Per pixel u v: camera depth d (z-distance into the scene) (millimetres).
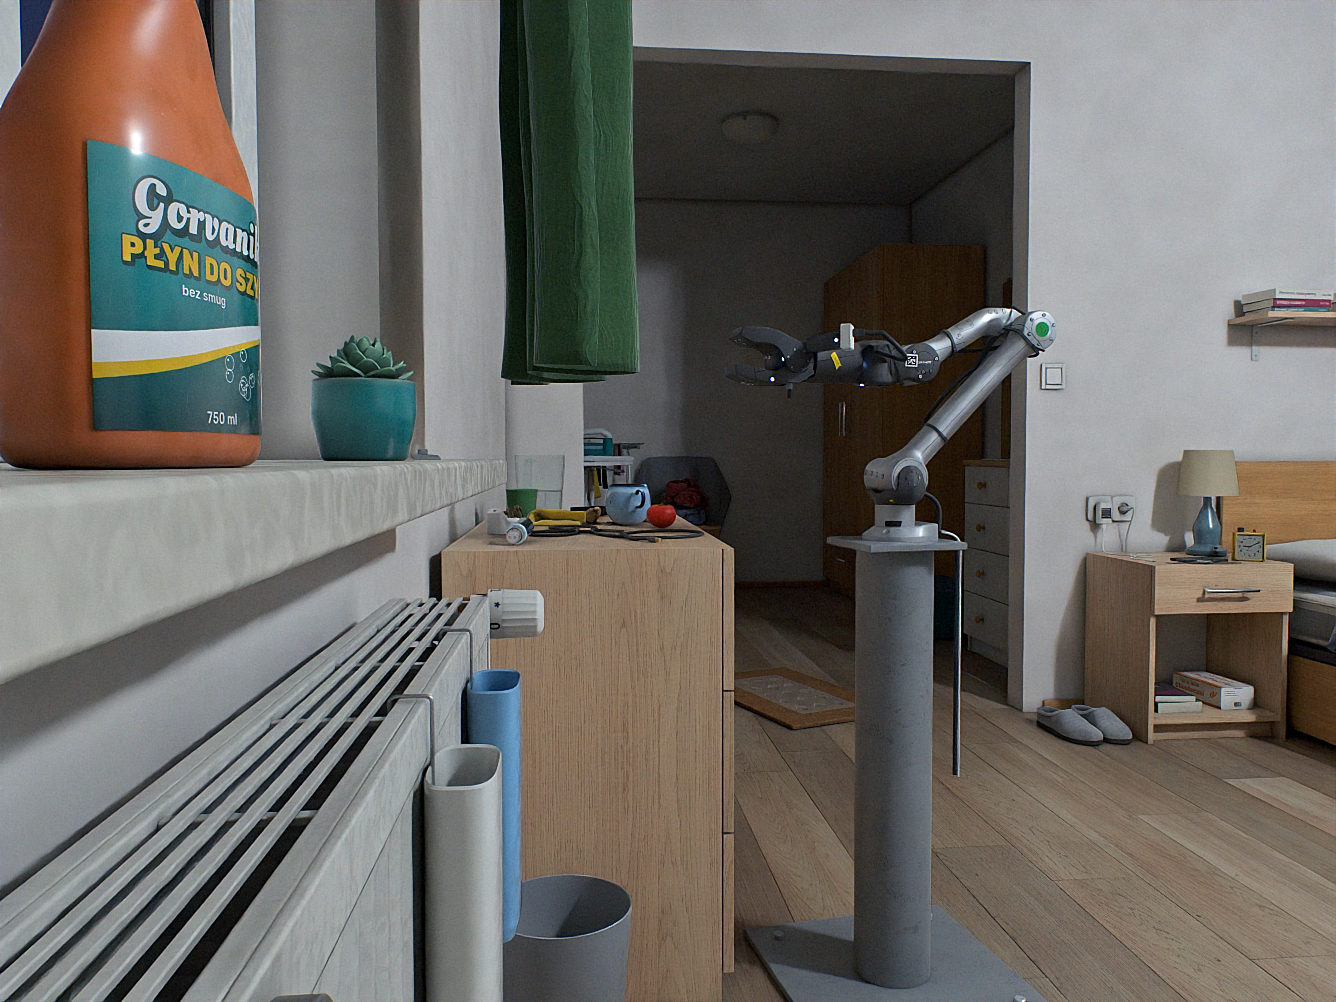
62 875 339
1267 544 3405
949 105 4690
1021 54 3289
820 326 6523
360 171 1121
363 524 386
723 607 1540
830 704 3422
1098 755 2892
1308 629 3002
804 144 5275
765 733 3126
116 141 302
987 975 1647
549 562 1509
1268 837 2271
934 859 2151
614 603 1521
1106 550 3388
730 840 1556
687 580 1531
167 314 318
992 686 3755
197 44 347
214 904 317
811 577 6585
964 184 5654
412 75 1372
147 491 192
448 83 1767
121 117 305
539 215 1091
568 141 1079
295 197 1115
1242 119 3374
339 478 348
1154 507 3399
